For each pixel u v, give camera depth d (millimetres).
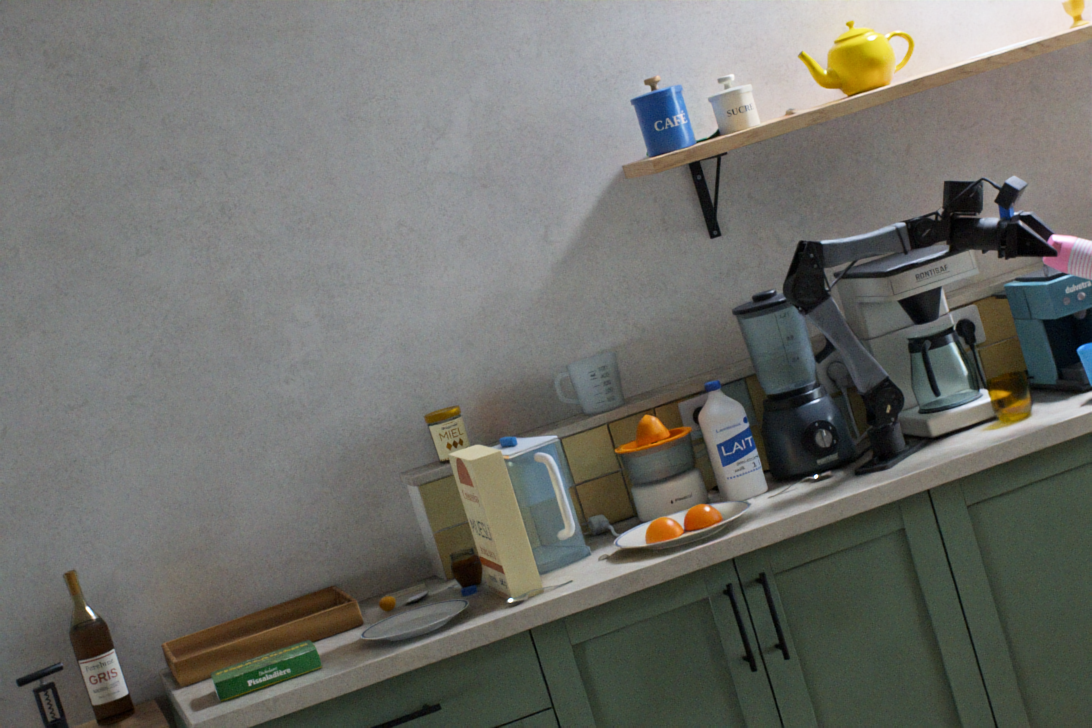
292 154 4760
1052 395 4779
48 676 4663
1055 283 4711
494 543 4309
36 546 4653
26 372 4642
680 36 4952
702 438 4854
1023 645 4543
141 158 4688
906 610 4484
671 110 4783
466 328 4853
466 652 4271
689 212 4964
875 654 4470
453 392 4849
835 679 4452
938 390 4668
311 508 4783
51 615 4663
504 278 4870
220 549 4740
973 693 4512
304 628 4502
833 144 5038
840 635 4453
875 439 4581
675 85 4805
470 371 4857
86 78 4659
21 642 4650
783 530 4349
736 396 4870
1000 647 4523
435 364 4839
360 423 4804
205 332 4725
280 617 4743
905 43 5073
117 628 4694
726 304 4987
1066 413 4540
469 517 4459
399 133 4812
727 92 4819
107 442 4682
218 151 4724
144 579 4705
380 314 4809
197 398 4723
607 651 4343
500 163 4864
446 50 4832
